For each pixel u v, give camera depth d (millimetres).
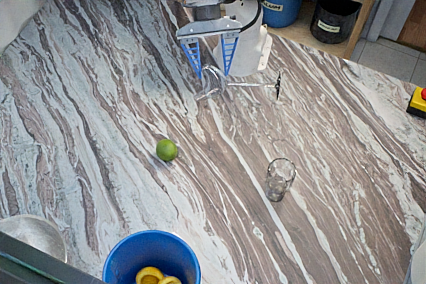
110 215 1436
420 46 2732
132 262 1268
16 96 1615
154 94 1605
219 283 1349
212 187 1466
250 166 1492
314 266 1363
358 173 1476
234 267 1366
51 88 1625
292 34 2604
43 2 2868
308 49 1671
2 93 1622
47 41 1708
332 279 1347
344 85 1608
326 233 1401
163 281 1285
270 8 2503
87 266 1376
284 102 1584
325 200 1442
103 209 1444
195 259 1149
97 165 1503
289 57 1658
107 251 1392
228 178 1477
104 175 1489
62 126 1563
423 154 1499
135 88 1617
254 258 1375
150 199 1454
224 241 1397
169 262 1293
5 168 1506
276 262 1370
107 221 1429
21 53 1689
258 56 1576
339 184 1462
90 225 1425
